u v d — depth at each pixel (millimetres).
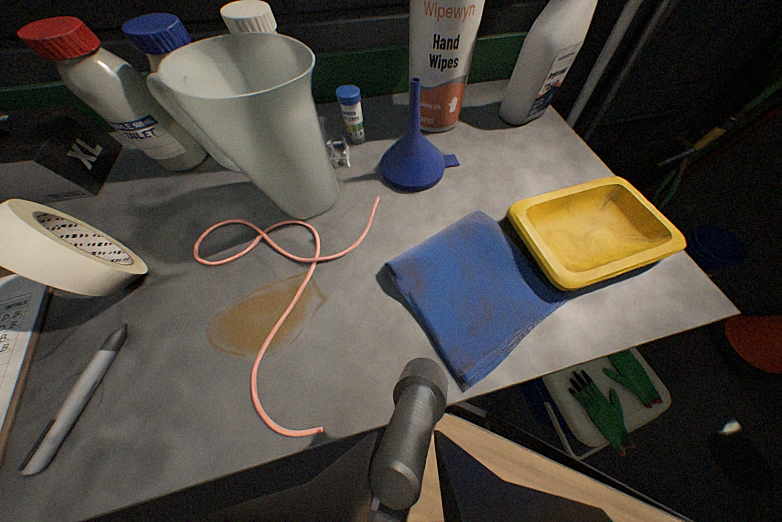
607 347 253
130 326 258
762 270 1307
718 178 1633
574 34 319
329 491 63
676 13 486
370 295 277
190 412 222
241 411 223
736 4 501
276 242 309
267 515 54
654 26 450
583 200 326
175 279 283
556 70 354
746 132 827
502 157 389
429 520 216
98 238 269
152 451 208
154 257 297
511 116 413
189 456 207
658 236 291
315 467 897
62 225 246
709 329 1149
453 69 327
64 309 265
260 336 254
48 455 200
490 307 265
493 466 234
